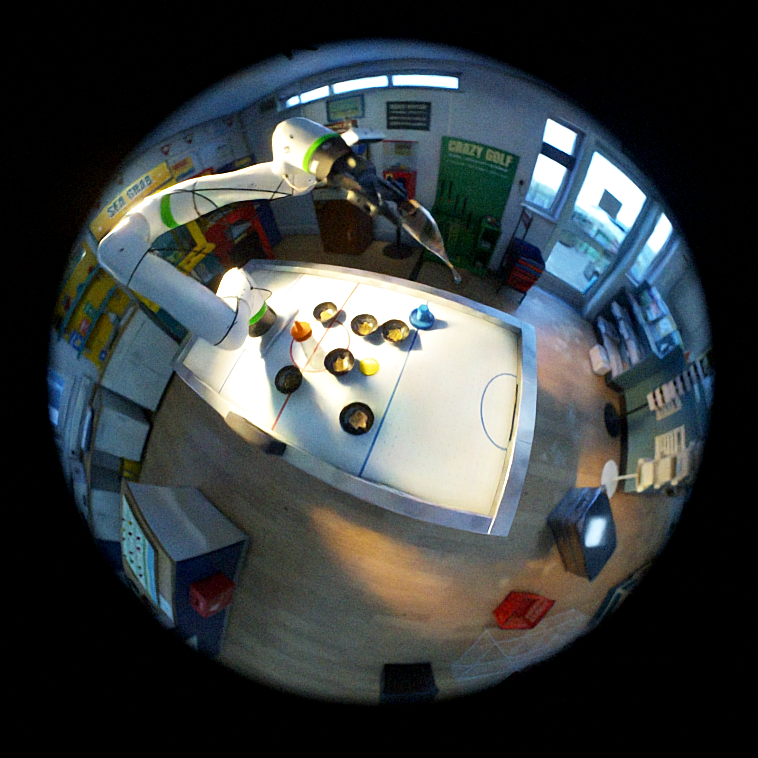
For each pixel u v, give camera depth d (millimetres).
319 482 1143
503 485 432
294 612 651
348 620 655
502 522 381
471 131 743
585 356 1492
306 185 326
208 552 519
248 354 666
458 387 592
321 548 941
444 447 518
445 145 967
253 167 237
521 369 578
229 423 434
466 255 2004
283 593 734
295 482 1138
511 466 448
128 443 851
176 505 663
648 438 640
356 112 790
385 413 565
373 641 539
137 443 978
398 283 744
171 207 178
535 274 1389
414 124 845
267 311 659
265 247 1972
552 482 1030
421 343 662
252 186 266
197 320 339
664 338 526
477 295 1809
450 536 961
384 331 660
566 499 914
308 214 2162
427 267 1997
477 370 615
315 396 591
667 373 507
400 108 702
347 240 1956
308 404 581
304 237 2449
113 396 804
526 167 818
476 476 477
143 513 355
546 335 1602
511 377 601
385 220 1995
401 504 428
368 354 649
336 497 1102
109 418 629
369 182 257
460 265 1899
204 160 764
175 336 1642
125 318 772
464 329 686
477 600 683
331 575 848
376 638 559
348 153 209
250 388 606
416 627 610
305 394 595
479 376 606
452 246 1980
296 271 856
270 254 2107
